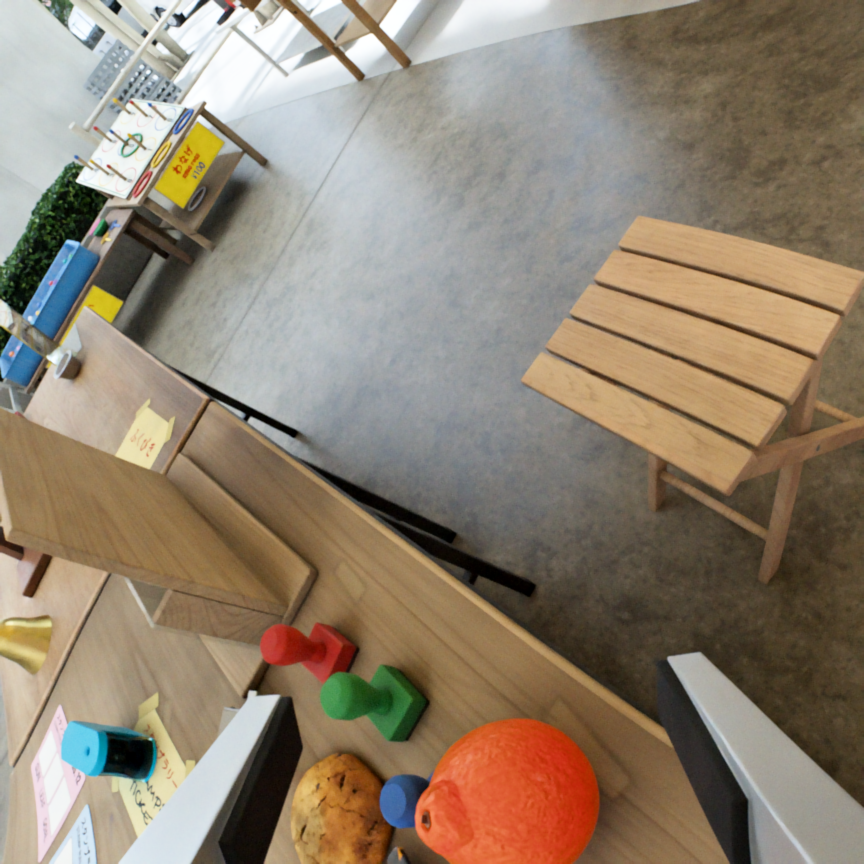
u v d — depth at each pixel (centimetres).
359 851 35.2
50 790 65.7
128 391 102.0
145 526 50.2
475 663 37.3
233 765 8.2
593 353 74.9
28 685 82.2
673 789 27.1
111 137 332.6
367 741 40.1
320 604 48.7
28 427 60.9
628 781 28.7
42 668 80.9
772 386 58.7
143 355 104.7
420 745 37.4
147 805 52.5
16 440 53.5
